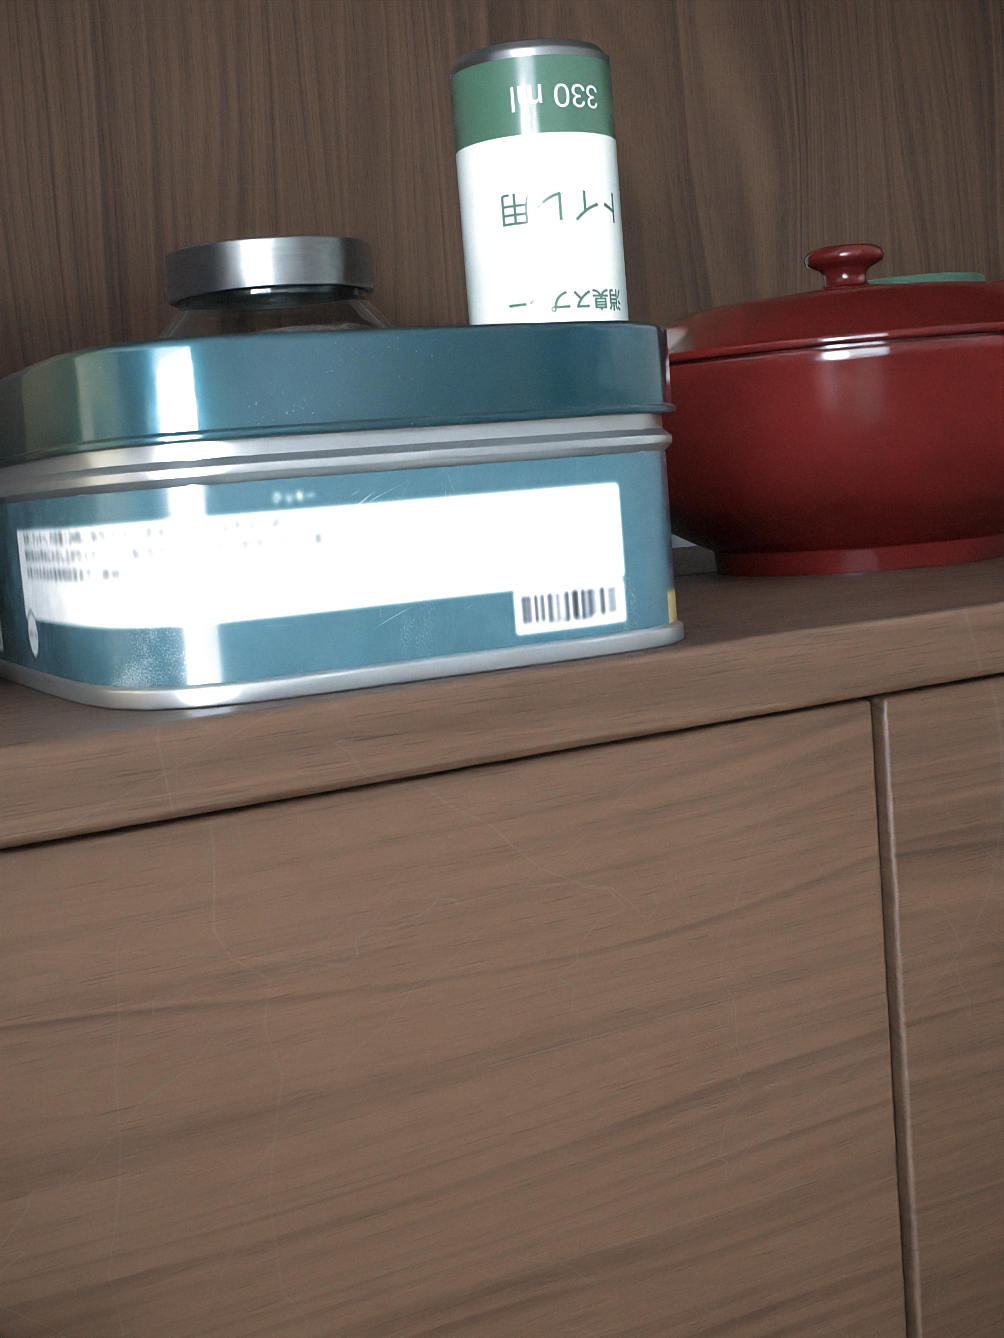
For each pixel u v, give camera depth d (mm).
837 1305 371
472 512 315
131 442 291
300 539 300
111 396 292
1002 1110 394
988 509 483
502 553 318
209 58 738
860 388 450
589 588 327
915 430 453
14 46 696
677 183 866
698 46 869
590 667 322
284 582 300
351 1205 309
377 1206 312
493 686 311
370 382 302
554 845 327
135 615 299
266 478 297
